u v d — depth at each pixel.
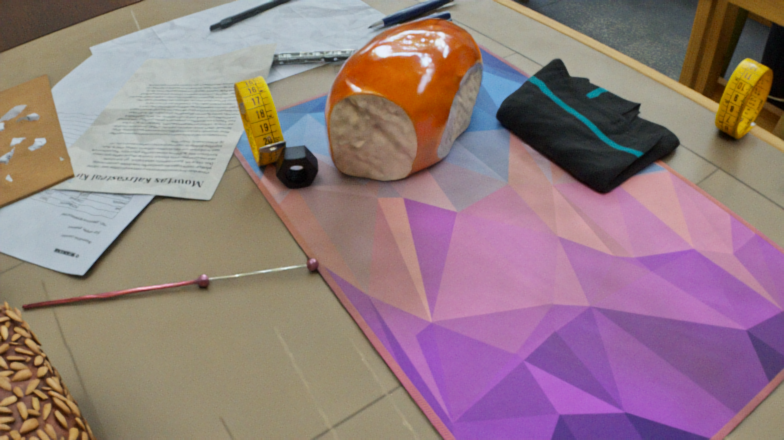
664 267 0.372
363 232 0.404
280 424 0.304
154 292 0.372
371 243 0.396
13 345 0.236
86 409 0.309
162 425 0.303
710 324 0.338
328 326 0.350
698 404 0.299
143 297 0.369
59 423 0.213
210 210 0.427
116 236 0.410
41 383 0.226
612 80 0.546
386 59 0.414
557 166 0.450
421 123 0.407
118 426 0.302
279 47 0.608
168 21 0.673
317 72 0.567
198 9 0.695
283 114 0.512
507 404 0.307
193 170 0.460
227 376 0.326
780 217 0.405
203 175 0.456
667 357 0.323
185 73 0.574
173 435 0.299
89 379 0.324
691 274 0.367
